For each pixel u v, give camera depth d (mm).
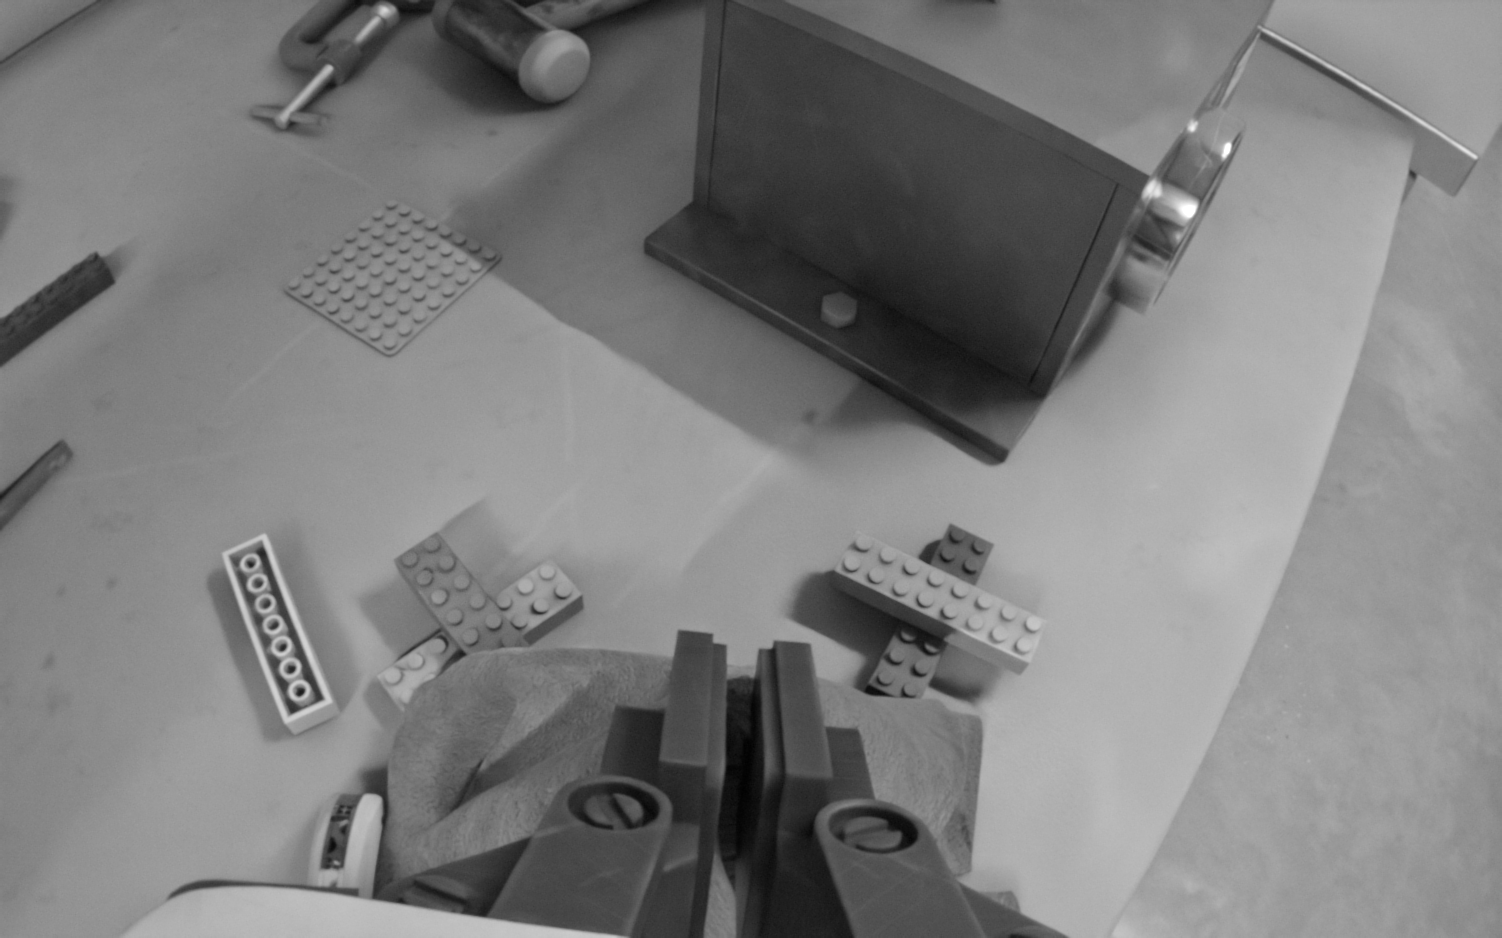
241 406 340
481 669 254
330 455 332
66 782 252
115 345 350
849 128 336
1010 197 315
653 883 91
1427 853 1160
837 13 312
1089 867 274
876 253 368
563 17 461
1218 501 356
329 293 373
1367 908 1114
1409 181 595
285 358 354
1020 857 275
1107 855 277
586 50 441
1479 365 1757
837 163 350
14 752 254
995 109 296
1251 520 353
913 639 302
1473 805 1204
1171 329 406
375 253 384
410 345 363
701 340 376
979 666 310
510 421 347
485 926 69
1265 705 1287
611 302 383
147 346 351
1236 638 323
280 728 275
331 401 345
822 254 386
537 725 248
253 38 478
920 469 352
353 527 317
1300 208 471
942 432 362
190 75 457
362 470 330
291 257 384
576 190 419
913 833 103
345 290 374
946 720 240
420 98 450
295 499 321
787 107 345
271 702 279
